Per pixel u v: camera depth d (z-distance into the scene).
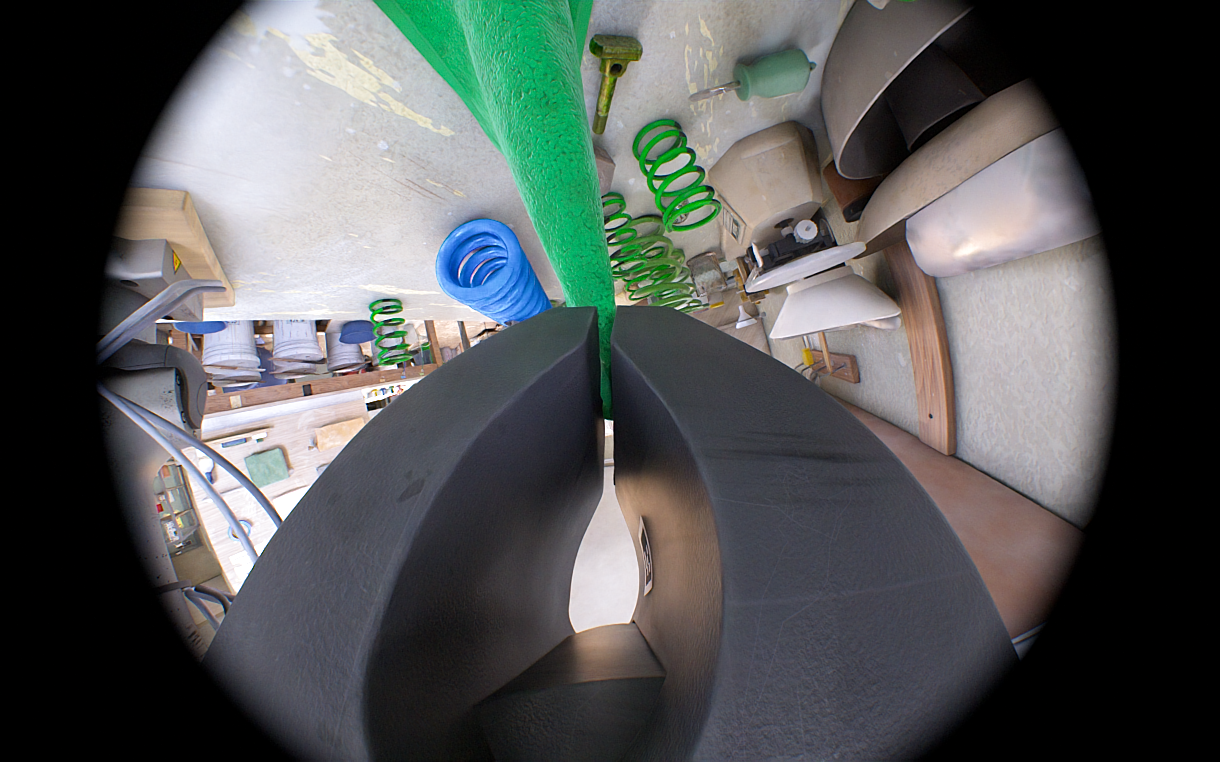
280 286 0.158
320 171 0.097
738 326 0.956
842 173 0.162
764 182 0.205
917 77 0.078
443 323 2.821
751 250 0.315
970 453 0.181
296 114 0.060
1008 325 0.119
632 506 0.060
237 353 0.715
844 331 0.487
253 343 0.828
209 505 0.436
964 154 0.074
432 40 0.064
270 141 0.062
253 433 0.671
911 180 0.123
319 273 0.177
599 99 0.126
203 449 0.055
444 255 0.212
